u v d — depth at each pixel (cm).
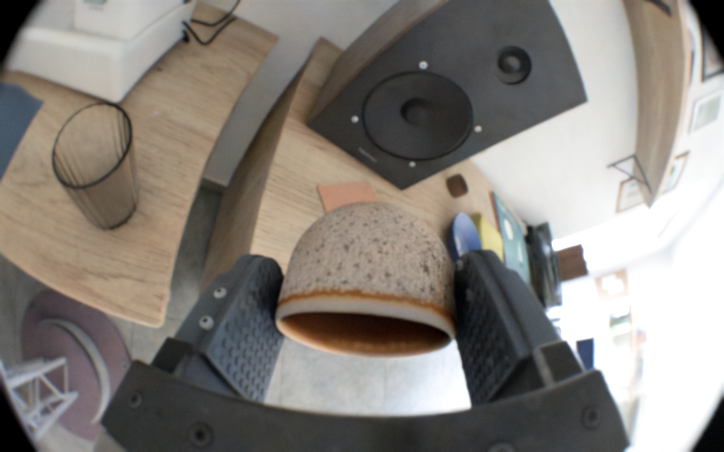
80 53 7.0
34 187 7.2
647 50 14.6
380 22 23.7
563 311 228.9
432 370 146.2
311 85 28.4
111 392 36.0
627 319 172.5
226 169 78.6
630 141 45.4
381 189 31.3
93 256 12.3
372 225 7.5
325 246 7.3
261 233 19.1
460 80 18.0
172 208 19.1
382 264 6.6
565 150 58.9
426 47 15.9
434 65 17.3
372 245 7.0
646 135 34.5
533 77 15.6
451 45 15.3
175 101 20.9
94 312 42.1
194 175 21.4
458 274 8.5
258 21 33.5
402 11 18.6
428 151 26.9
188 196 20.5
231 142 66.1
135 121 17.1
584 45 27.4
